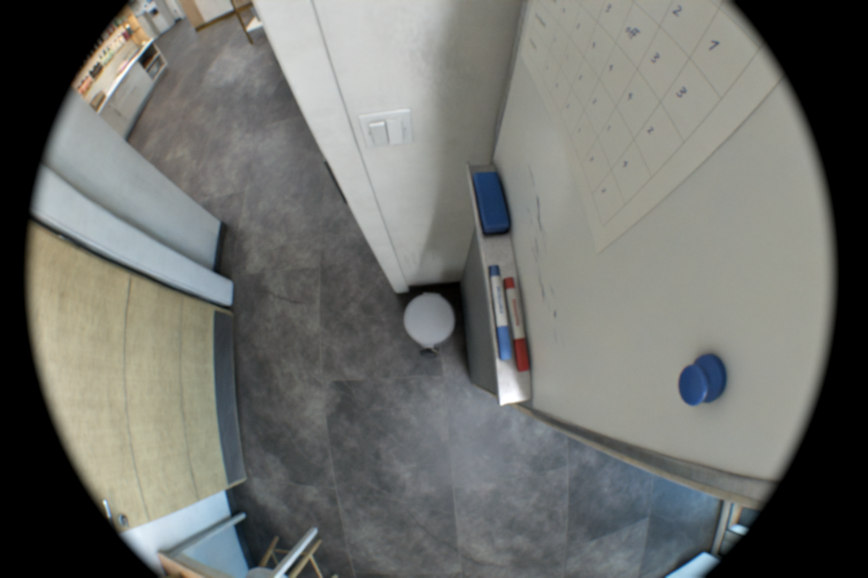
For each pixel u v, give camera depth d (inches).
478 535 46.30
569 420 10.67
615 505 46.01
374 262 63.31
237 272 63.41
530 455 51.44
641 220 6.04
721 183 3.35
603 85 6.20
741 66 2.01
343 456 52.08
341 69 13.94
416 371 57.02
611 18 4.70
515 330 16.38
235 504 46.94
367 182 24.55
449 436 53.24
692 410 4.16
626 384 6.89
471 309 44.71
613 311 7.70
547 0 7.22
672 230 4.95
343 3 9.87
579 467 49.87
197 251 55.06
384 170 24.11
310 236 65.38
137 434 25.04
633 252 6.54
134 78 76.23
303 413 54.58
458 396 55.49
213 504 40.22
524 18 9.58
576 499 47.57
